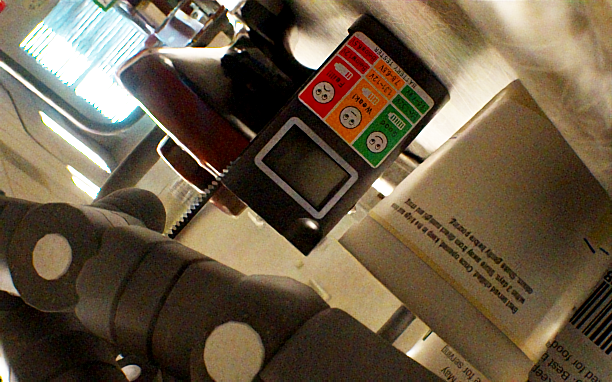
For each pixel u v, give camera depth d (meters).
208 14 13.091
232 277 0.180
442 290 0.215
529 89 0.130
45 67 13.858
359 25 0.318
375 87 0.317
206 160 0.398
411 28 0.288
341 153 0.318
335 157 0.318
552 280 0.219
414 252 0.219
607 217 0.221
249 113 0.411
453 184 0.224
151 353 0.181
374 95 0.317
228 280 0.178
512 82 0.241
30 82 2.088
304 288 0.178
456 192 0.223
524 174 0.219
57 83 13.804
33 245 0.191
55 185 9.113
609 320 0.266
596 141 0.130
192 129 0.398
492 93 0.280
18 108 11.415
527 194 0.217
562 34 0.114
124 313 0.180
